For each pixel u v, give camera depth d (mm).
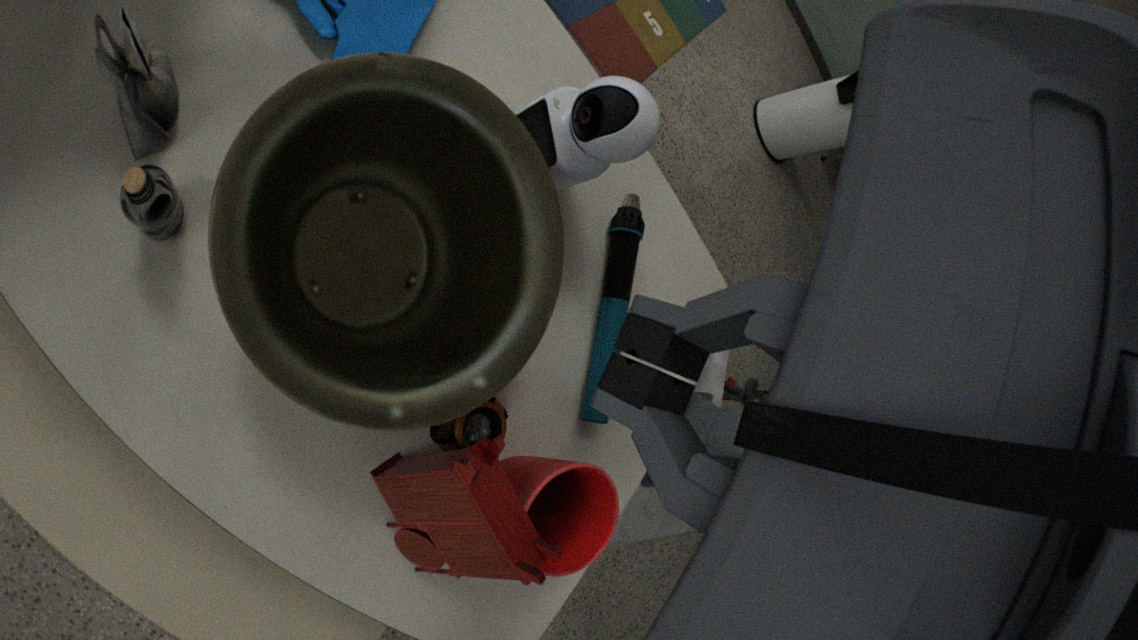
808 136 1992
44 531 251
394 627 339
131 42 155
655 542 1559
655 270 580
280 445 298
